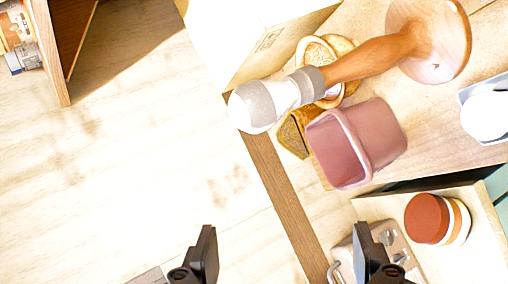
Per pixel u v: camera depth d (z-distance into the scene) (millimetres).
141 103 940
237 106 461
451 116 612
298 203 1014
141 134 927
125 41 953
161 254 896
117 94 927
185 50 995
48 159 859
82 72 911
